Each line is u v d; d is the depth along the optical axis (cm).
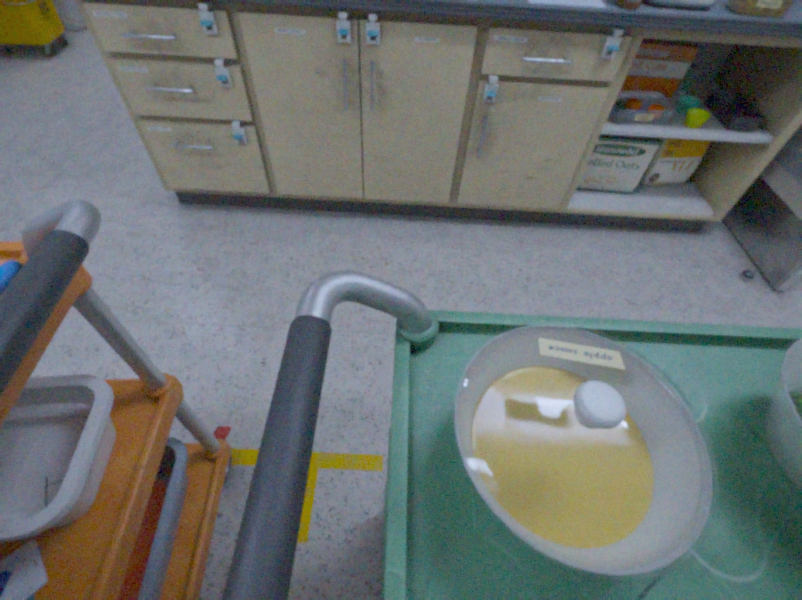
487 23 131.2
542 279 176.0
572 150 162.2
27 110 245.4
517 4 123.4
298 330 33.6
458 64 139.1
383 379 142.1
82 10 131.6
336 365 144.7
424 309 43.7
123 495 66.3
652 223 198.5
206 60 142.1
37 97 255.9
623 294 172.6
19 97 254.9
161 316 154.7
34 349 45.9
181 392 80.9
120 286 163.0
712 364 46.7
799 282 182.0
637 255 188.4
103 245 176.9
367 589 104.1
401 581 31.0
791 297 175.9
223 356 145.0
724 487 38.1
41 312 35.4
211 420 130.1
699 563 34.1
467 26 130.4
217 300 160.7
